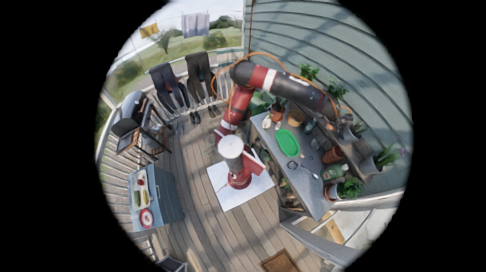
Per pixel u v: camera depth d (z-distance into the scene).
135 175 0.794
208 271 0.679
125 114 0.672
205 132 1.845
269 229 1.107
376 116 0.401
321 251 0.360
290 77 0.316
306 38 0.578
